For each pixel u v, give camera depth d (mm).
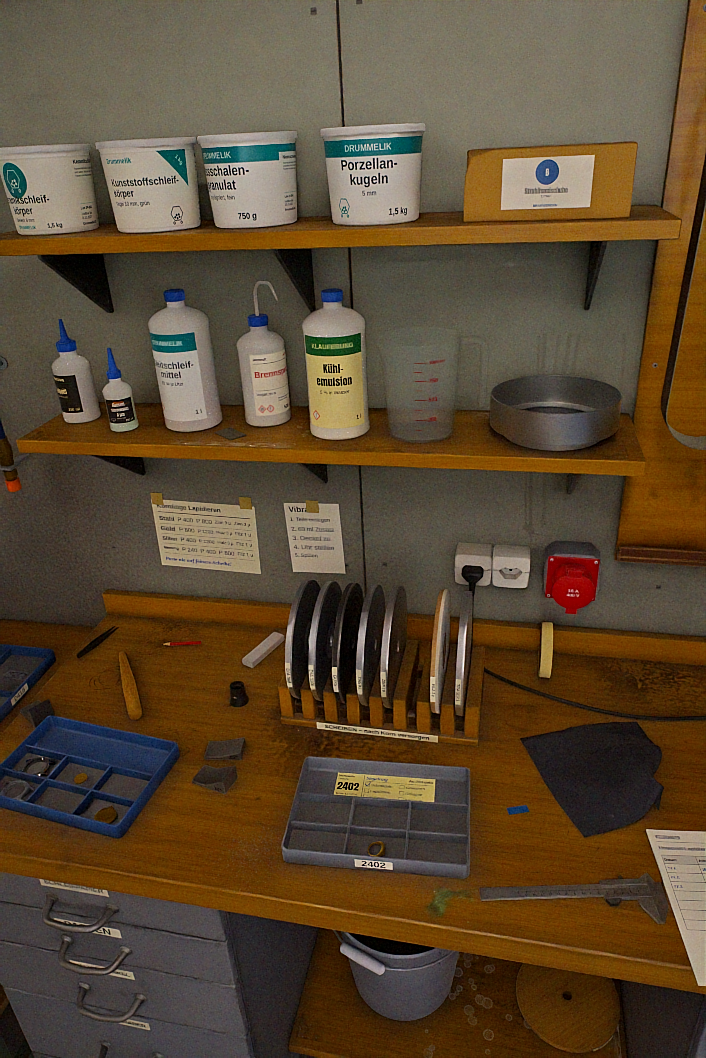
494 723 1207
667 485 1177
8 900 1127
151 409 1285
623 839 998
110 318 1262
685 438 1079
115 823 1058
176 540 1451
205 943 1068
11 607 1635
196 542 1443
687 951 858
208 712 1265
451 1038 1413
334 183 946
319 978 1527
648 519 1211
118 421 1178
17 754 1173
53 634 1582
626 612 1317
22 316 1295
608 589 1304
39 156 1005
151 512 1434
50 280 1253
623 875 950
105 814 1070
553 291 1093
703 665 1311
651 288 1049
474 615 1388
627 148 843
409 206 950
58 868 1015
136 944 1109
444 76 995
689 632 1310
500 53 970
